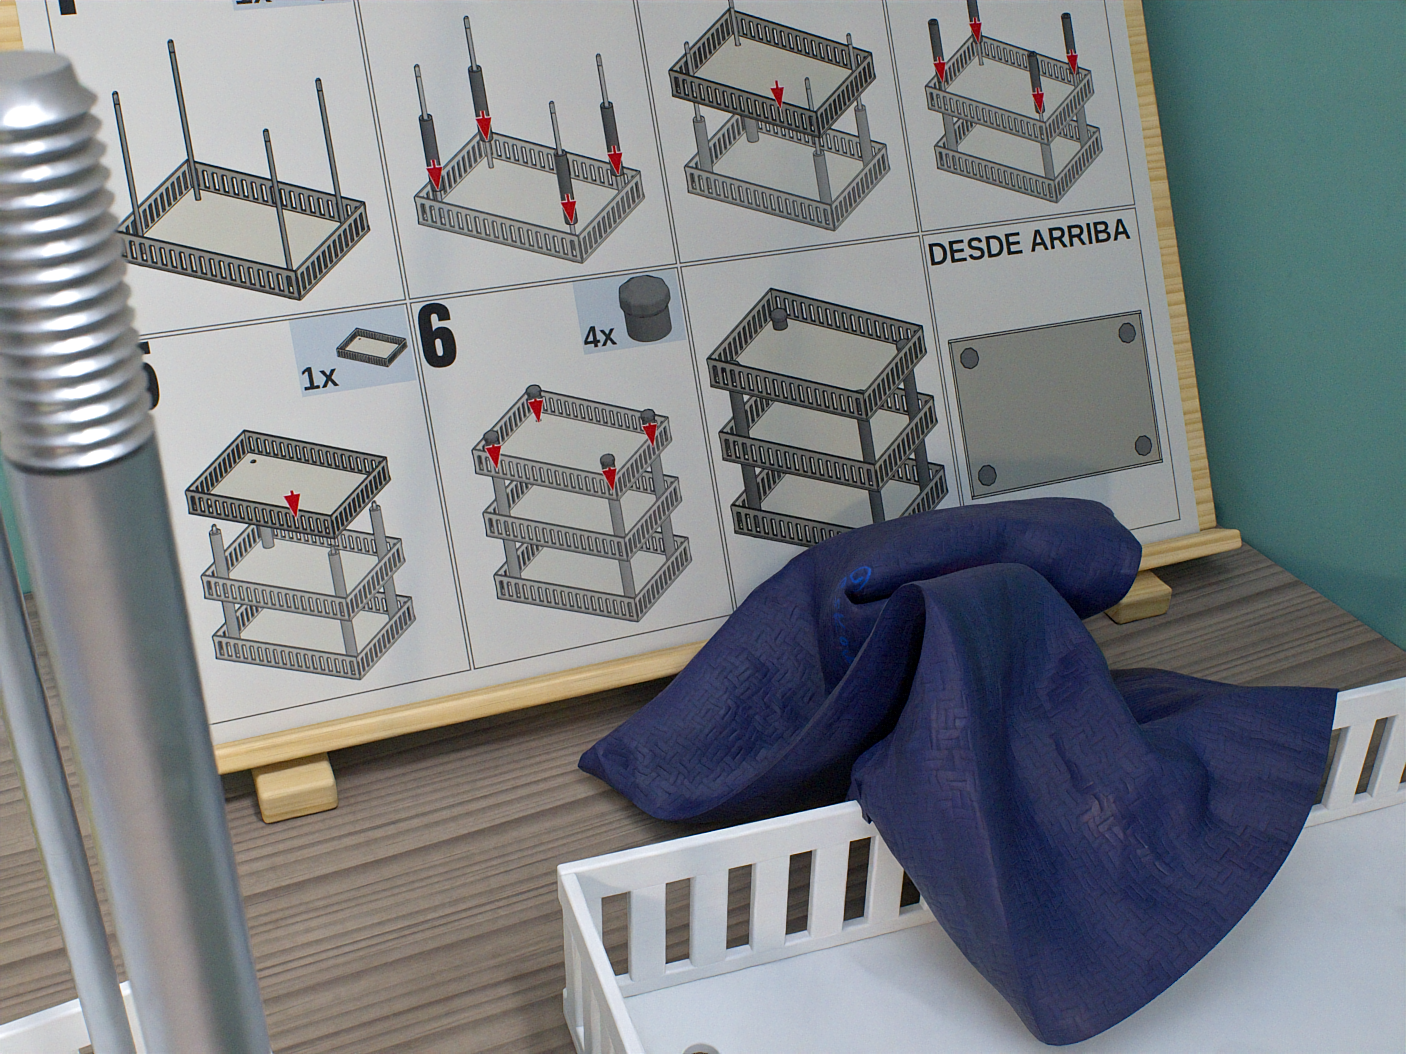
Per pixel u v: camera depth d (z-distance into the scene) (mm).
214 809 96
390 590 523
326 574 515
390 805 509
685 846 414
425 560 526
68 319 77
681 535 556
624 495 549
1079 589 504
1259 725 458
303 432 512
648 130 550
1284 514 640
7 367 78
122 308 81
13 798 508
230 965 101
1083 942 417
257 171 506
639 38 548
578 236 542
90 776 91
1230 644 594
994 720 417
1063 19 605
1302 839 494
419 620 526
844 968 446
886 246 581
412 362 524
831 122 573
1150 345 620
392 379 522
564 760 530
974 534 494
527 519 538
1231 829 442
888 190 581
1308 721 462
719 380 560
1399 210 556
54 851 288
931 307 588
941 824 407
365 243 518
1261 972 446
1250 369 640
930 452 589
